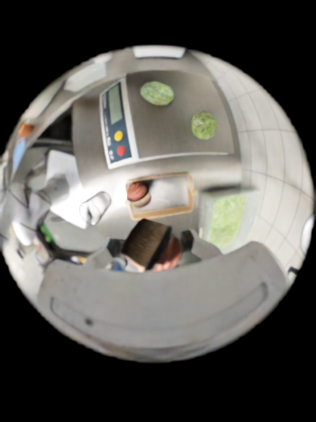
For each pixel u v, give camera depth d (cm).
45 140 26.2
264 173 16.8
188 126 14.5
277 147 7.7
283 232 9.6
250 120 12.7
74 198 44.1
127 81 8.7
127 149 18.5
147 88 8.7
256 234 22.9
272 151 10.4
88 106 16.1
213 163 27.0
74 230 135.9
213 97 10.5
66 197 40.7
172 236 9.9
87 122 19.0
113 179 27.6
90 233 138.9
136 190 23.0
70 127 60.6
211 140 15.6
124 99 12.7
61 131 59.2
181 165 27.1
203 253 7.7
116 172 26.8
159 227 10.0
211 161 26.7
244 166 25.7
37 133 13.2
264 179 17.5
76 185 41.5
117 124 16.4
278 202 12.5
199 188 30.2
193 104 12.2
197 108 12.6
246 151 21.9
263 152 14.3
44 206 24.4
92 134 21.2
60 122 52.4
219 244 32.1
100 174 26.6
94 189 28.3
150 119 13.8
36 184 93.1
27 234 12.7
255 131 13.5
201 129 13.0
